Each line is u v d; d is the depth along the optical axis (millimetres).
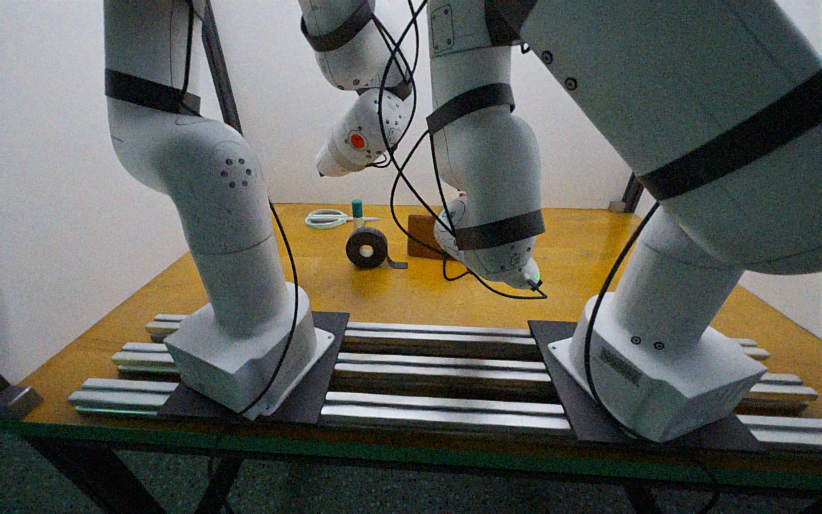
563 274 631
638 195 864
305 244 748
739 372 292
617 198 902
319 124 855
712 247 190
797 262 169
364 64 354
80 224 491
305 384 372
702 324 292
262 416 338
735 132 152
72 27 472
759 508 937
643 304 307
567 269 646
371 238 619
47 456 439
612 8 155
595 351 343
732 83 147
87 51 494
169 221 667
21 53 412
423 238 668
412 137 855
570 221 848
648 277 297
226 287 308
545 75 761
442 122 317
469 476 1016
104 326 512
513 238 304
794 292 509
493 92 290
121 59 290
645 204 848
